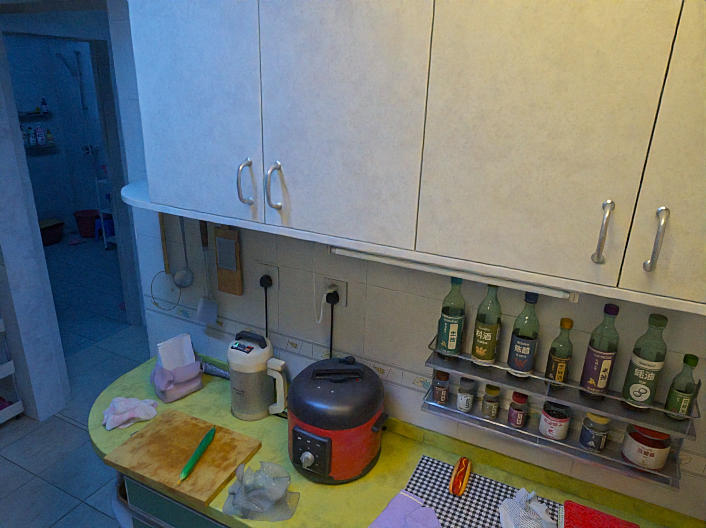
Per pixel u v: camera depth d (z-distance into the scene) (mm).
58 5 2096
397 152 1027
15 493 2321
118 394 1815
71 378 3198
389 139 1026
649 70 797
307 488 1429
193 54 1181
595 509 1390
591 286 934
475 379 1356
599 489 1396
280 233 1223
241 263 1767
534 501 1394
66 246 5554
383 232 1096
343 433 1371
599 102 841
